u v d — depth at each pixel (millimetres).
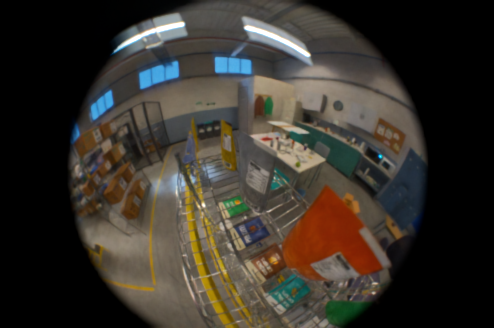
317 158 1463
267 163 152
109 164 649
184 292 540
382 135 1077
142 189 1459
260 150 160
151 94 2117
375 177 1543
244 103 3648
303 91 2920
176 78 2288
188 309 359
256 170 173
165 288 488
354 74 990
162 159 2678
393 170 829
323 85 2112
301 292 202
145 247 835
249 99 3228
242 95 3560
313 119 3086
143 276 468
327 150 1688
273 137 2079
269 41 1900
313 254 85
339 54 904
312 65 1955
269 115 3651
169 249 951
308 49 1584
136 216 1029
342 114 2049
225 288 691
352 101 1424
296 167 1245
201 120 3911
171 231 1174
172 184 1964
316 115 2937
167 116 3043
